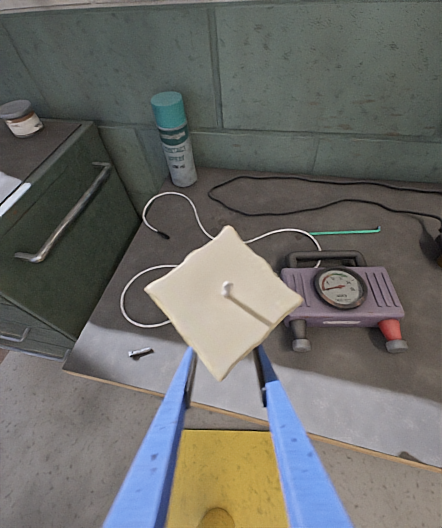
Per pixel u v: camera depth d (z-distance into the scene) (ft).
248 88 1.813
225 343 0.355
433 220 1.829
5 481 3.281
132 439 3.432
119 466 3.284
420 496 2.935
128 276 1.744
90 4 1.649
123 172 2.701
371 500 2.948
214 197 2.101
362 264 1.538
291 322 1.367
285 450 0.263
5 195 1.692
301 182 2.163
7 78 2.162
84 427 3.553
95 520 3.017
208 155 2.307
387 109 1.734
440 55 1.469
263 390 0.354
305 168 2.200
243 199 2.098
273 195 2.098
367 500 2.950
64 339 2.488
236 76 1.772
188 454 3.260
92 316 1.594
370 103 1.728
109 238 2.640
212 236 1.894
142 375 1.374
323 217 1.920
